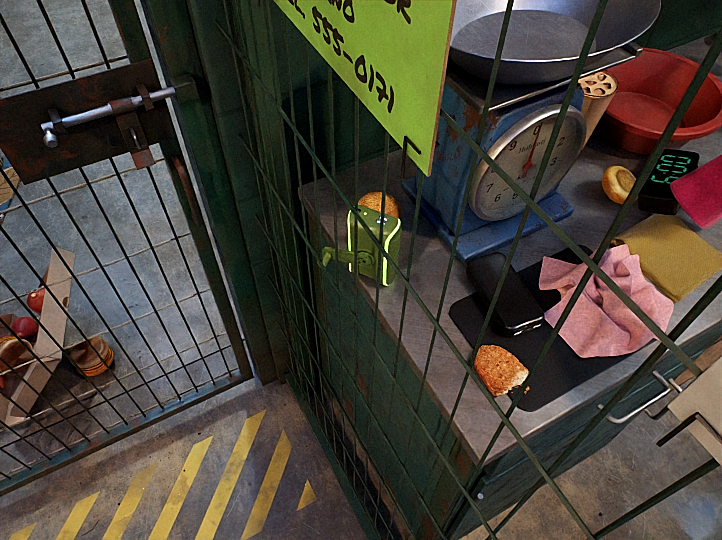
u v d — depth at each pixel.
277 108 0.664
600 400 0.858
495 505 1.191
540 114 0.759
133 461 1.559
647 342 0.792
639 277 0.896
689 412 0.250
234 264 1.223
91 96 0.810
